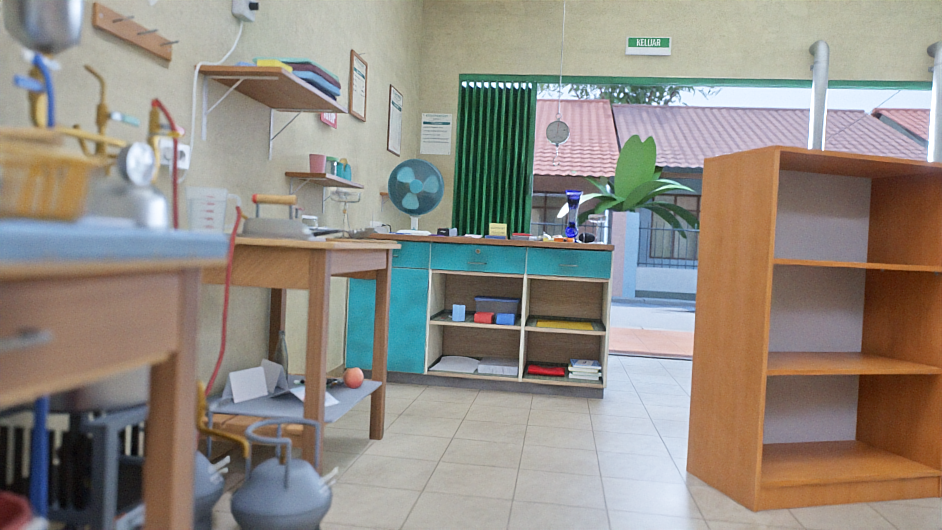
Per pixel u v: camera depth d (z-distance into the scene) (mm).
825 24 4836
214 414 2051
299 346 3070
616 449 2677
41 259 639
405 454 2483
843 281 2602
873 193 2612
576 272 3516
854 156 2143
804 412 2572
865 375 2612
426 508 1988
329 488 1789
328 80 2518
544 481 2269
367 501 2019
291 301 2951
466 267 3593
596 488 2227
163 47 1903
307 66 2374
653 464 2510
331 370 3508
